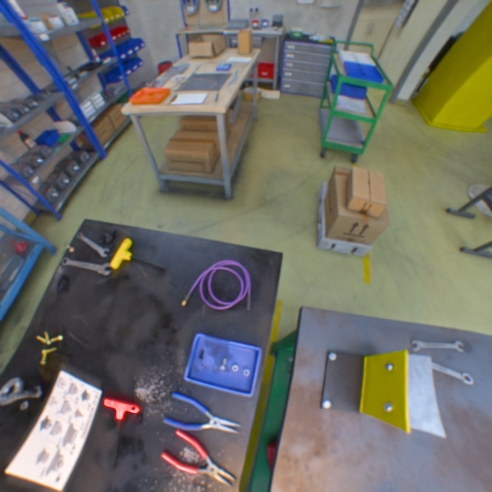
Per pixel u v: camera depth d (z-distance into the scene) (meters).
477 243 1.602
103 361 0.508
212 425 0.428
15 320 1.444
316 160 2.161
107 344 0.530
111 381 0.483
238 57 1.694
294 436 0.413
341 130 2.088
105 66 1.940
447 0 2.114
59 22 1.502
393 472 0.362
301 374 0.482
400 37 3.034
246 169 2.119
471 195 1.879
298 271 1.574
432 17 2.445
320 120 2.195
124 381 0.484
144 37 2.838
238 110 2.291
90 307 0.582
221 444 0.412
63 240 1.816
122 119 2.526
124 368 0.500
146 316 0.567
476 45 2.205
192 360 0.498
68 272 0.641
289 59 2.529
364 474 0.363
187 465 0.382
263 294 0.585
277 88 3.093
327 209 1.568
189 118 1.801
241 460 0.393
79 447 0.404
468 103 2.330
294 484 0.363
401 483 0.356
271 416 0.976
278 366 1.099
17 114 1.331
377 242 1.659
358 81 1.398
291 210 1.846
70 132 1.895
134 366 0.503
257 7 2.311
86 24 1.645
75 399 0.456
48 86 1.737
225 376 0.487
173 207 1.921
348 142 1.987
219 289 0.597
